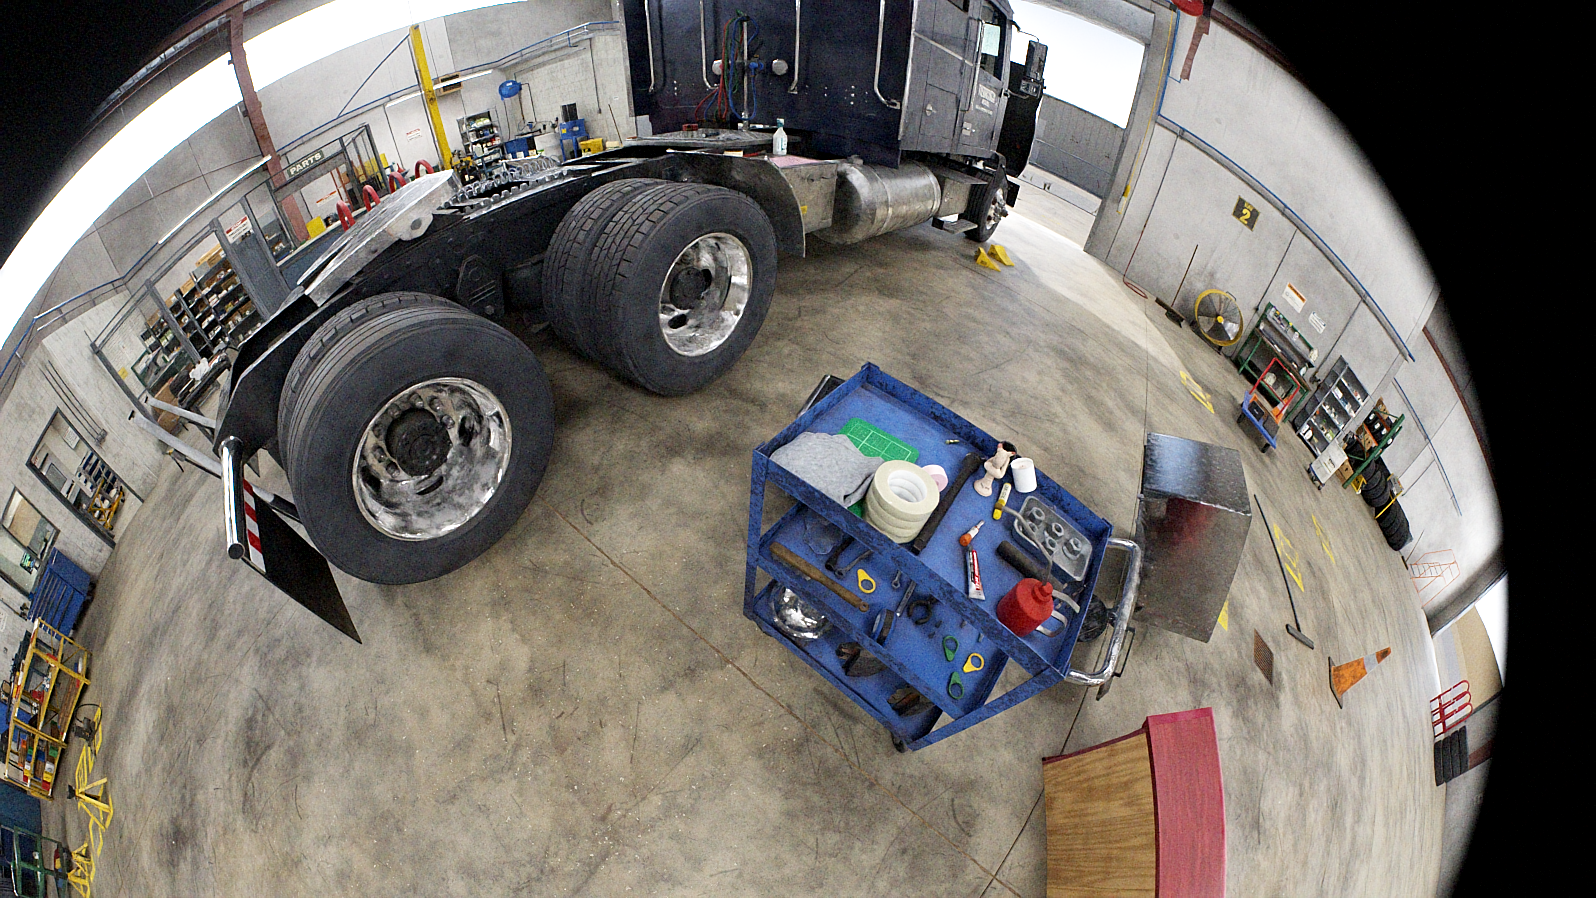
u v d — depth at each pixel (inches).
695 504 75.33
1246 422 102.96
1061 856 44.67
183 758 52.76
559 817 53.86
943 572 31.47
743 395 88.04
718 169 60.75
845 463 34.47
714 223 54.72
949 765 55.20
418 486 63.04
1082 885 38.67
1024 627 27.55
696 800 54.85
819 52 53.07
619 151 80.58
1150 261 146.53
